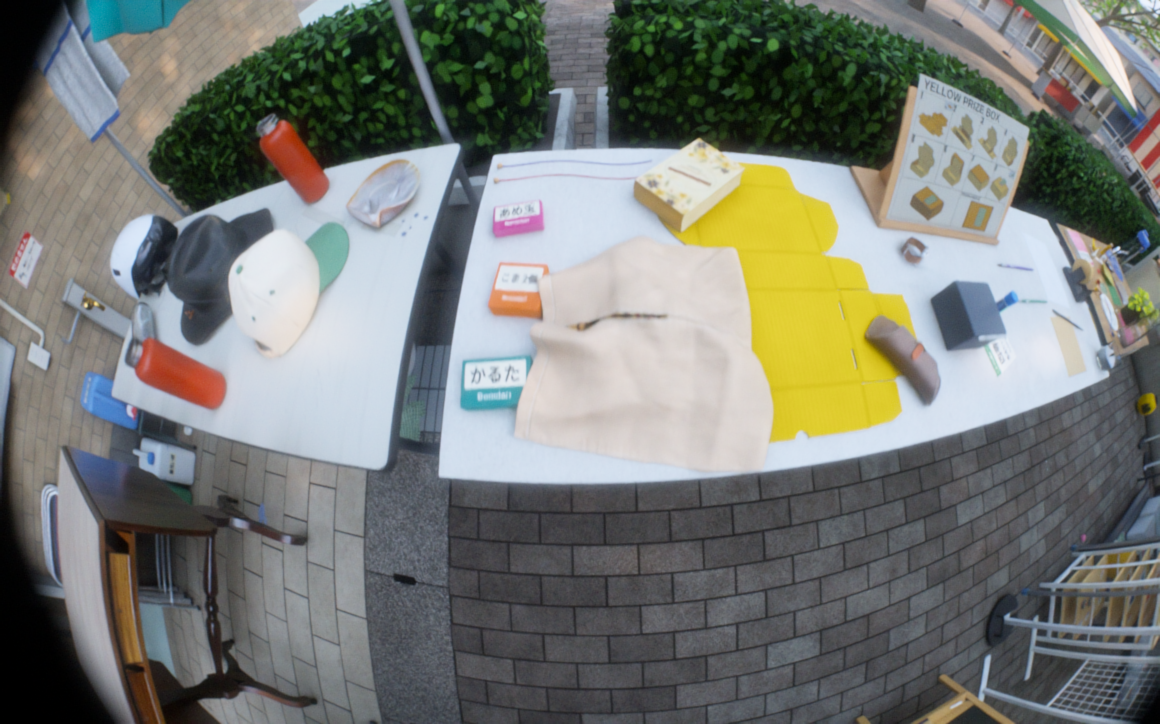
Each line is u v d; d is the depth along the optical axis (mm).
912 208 597
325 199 571
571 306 487
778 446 450
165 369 266
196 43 722
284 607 749
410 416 820
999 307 496
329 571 855
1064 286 610
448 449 435
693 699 761
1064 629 387
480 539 972
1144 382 1087
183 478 811
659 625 878
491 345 498
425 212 549
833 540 979
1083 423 1086
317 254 476
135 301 738
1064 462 1007
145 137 624
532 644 836
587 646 843
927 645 759
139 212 704
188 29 615
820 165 686
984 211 588
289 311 407
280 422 390
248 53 1158
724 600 911
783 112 809
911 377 476
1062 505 909
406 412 821
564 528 1000
